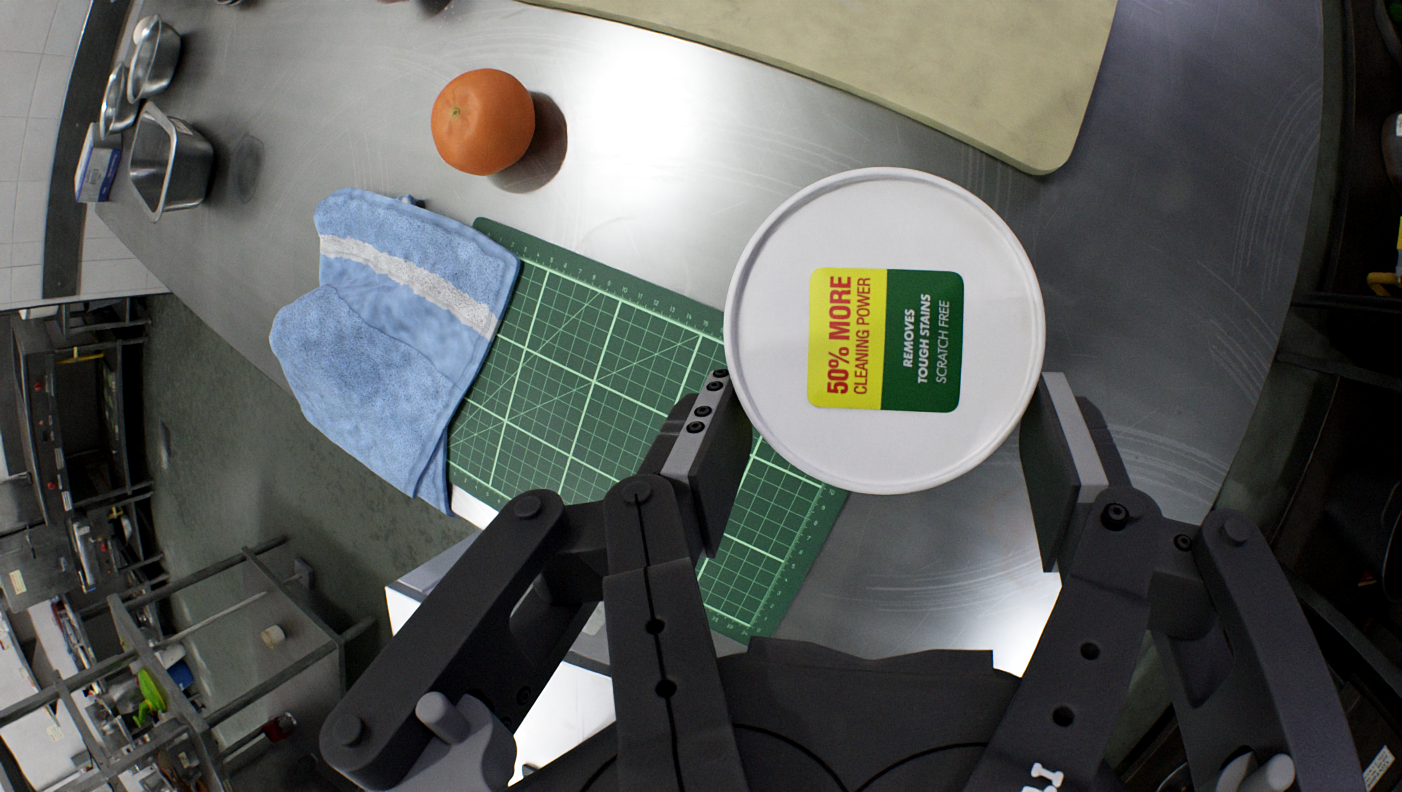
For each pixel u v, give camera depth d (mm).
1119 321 240
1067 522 80
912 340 109
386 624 1769
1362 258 594
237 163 425
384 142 358
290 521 1877
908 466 111
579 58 306
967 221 104
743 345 119
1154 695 1019
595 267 317
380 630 1789
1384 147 501
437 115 281
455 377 350
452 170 343
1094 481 76
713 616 327
